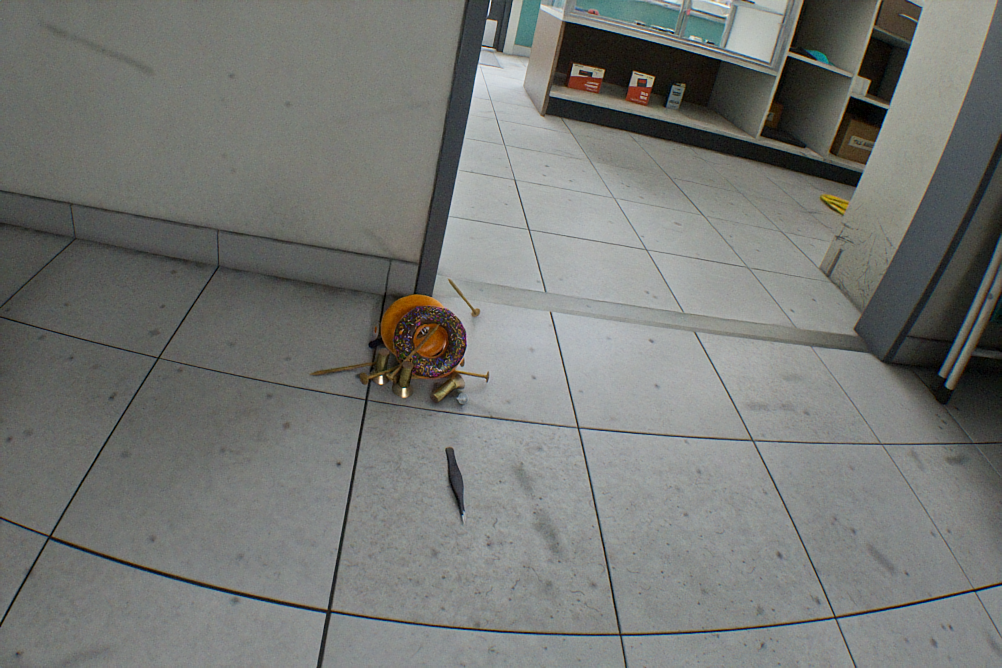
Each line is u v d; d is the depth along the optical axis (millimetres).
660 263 1197
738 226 1483
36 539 455
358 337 837
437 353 803
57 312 765
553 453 676
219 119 833
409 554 528
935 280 834
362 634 443
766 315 1051
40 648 363
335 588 483
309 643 428
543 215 1334
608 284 1081
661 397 793
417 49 761
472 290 990
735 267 1236
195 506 537
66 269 863
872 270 1105
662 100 2494
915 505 596
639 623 468
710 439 718
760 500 618
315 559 508
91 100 833
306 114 819
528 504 601
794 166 2229
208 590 456
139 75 808
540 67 2325
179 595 445
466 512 584
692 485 640
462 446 672
